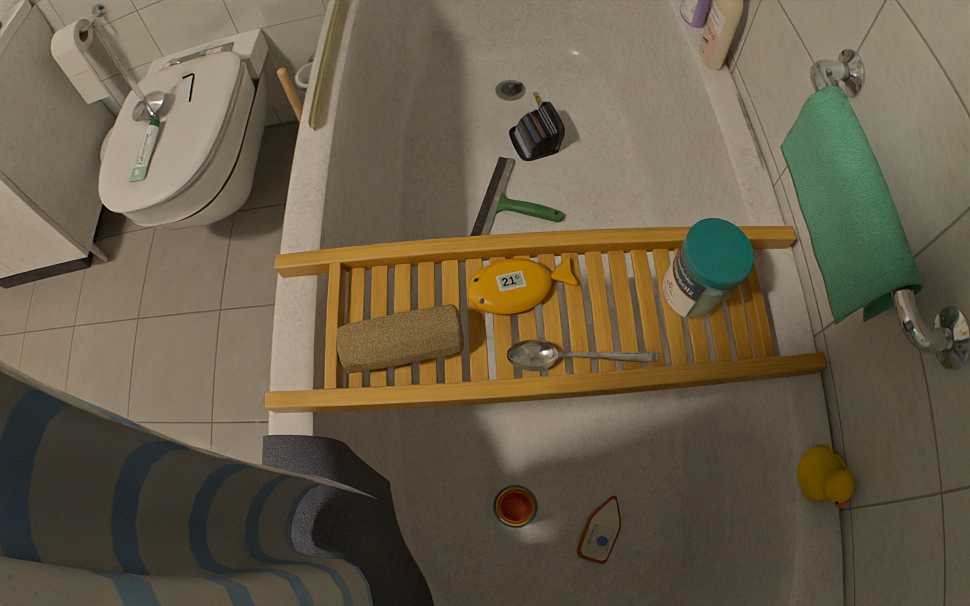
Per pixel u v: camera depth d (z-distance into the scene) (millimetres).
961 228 397
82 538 233
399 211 1261
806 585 611
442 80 1408
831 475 602
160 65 1108
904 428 514
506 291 703
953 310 418
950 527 411
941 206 425
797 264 767
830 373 689
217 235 1435
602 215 1268
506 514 1037
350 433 843
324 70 858
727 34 796
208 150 1002
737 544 814
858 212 472
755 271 718
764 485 750
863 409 605
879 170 464
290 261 723
